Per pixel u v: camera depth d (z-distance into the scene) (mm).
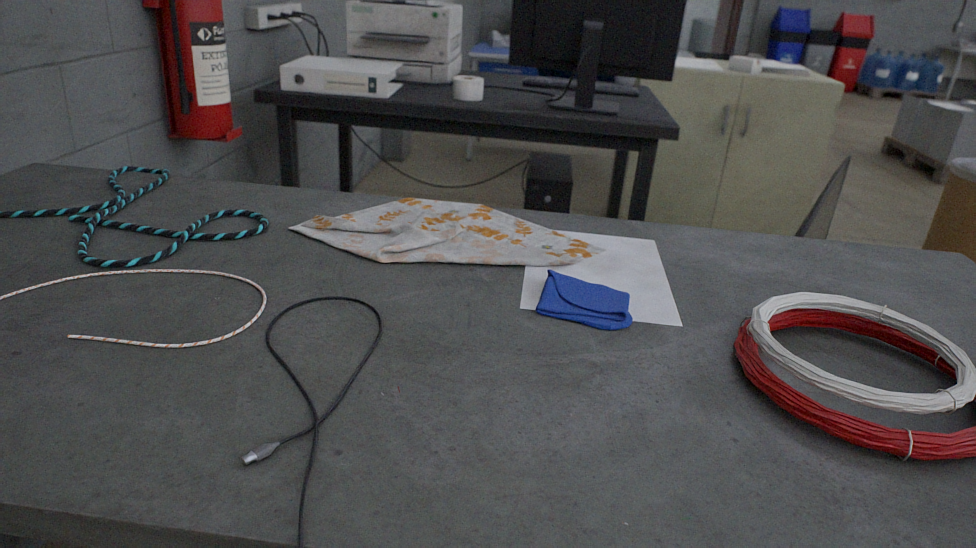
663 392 698
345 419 621
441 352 740
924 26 9257
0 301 772
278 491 531
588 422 642
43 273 844
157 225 1015
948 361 724
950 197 2689
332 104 2065
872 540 526
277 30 2562
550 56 2112
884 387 736
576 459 592
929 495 578
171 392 639
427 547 491
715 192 3126
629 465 590
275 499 523
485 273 938
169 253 916
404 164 4414
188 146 2001
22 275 835
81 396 623
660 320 845
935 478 600
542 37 2090
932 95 8826
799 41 9081
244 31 2286
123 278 848
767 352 705
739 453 615
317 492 534
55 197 1094
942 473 607
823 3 9268
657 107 2263
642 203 2153
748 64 2929
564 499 546
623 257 1026
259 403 633
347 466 564
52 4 1387
